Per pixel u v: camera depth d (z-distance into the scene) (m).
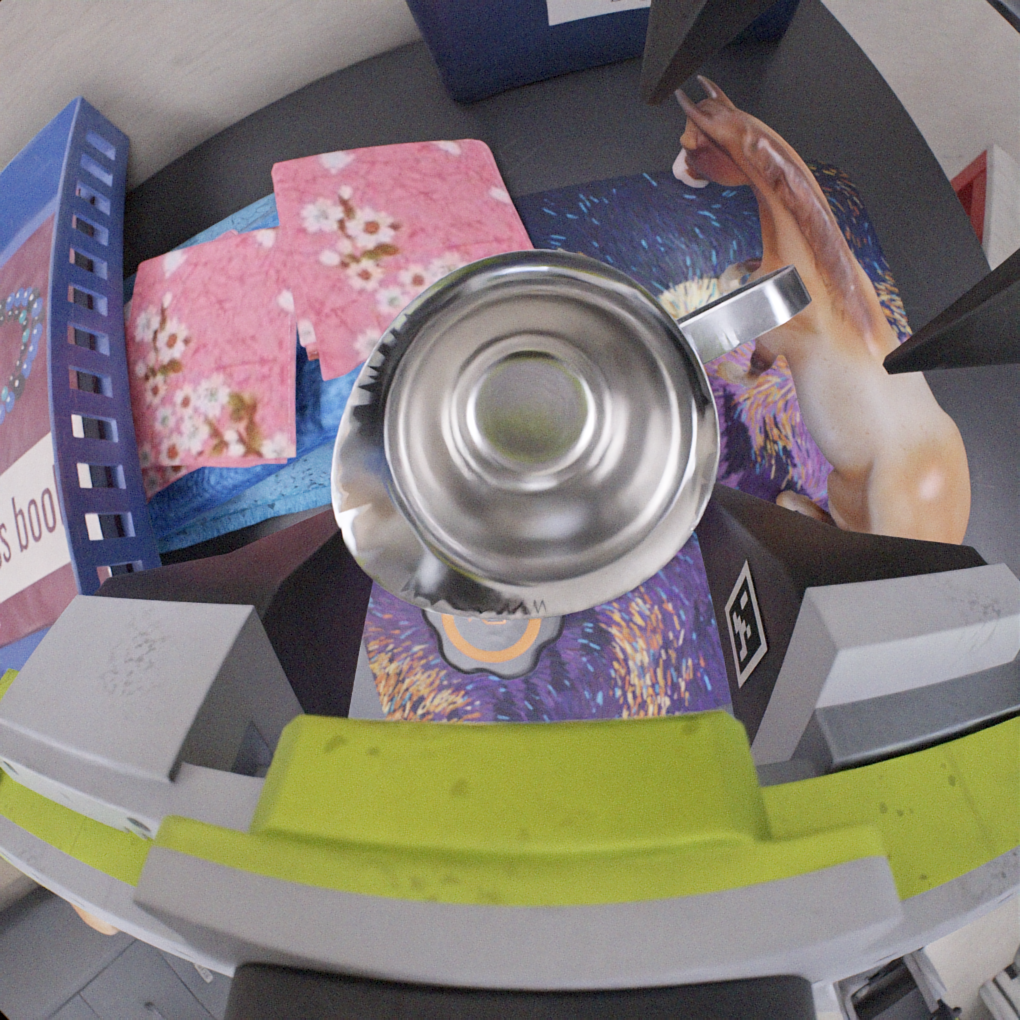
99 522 0.223
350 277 0.238
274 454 0.244
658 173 0.274
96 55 0.174
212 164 0.306
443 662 0.292
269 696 0.068
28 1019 0.297
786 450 0.271
